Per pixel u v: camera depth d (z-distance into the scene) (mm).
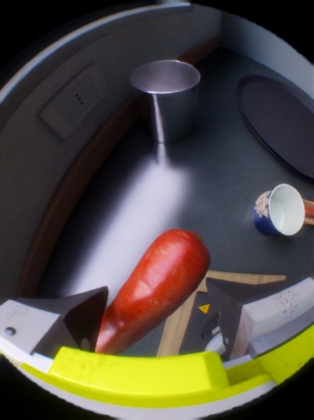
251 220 279
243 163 298
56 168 241
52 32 86
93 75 172
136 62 226
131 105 286
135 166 318
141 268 92
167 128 266
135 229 298
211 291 94
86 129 252
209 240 282
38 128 164
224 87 338
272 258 262
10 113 106
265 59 345
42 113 148
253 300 53
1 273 190
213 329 194
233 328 54
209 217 289
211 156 307
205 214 290
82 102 196
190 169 306
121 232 300
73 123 208
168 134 285
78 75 152
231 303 60
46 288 295
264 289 58
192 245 88
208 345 168
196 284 88
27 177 191
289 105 297
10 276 217
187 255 85
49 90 138
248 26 209
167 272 84
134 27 142
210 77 349
